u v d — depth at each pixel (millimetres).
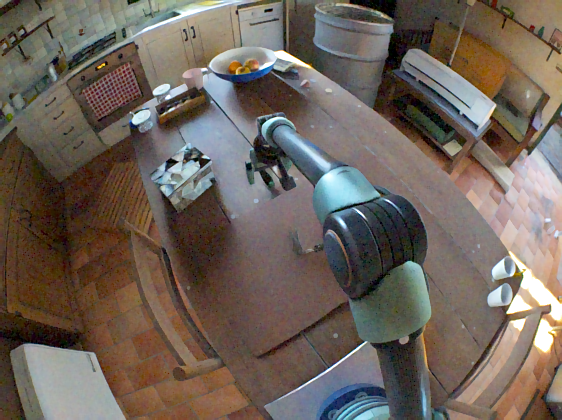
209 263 567
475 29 1713
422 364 132
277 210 641
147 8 1516
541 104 1382
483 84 1626
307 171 236
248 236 604
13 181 841
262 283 541
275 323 491
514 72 1479
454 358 402
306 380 421
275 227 616
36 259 860
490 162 1722
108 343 1035
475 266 528
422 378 128
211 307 513
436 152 1779
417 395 124
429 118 1739
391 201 161
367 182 189
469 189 1575
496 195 1538
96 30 1351
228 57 1006
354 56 1527
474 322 443
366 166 715
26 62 1013
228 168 724
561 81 1018
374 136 790
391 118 1992
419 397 123
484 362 372
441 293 505
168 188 579
